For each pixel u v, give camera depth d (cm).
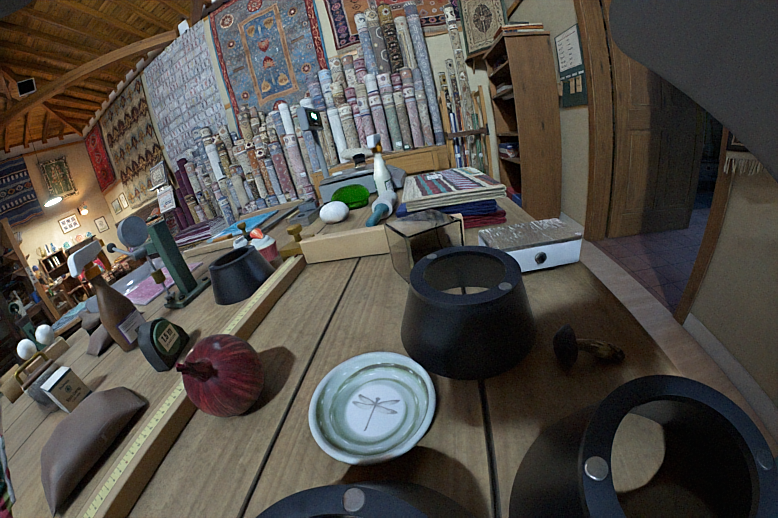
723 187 49.3
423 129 235.3
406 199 45.0
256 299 34.4
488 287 28.3
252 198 306.7
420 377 17.8
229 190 323.8
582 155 159.6
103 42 195.1
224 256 45.2
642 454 8.6
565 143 180.7
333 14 241.4
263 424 18.1
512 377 17.5
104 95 311.4
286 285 40.1
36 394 18.7
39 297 216.4
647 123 117.9
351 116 241.0
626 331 16.9
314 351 25.8
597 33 98.9
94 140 372.1
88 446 12.4
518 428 13.7
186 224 363.4
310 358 24.8
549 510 6.8
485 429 14.5
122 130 352.4
